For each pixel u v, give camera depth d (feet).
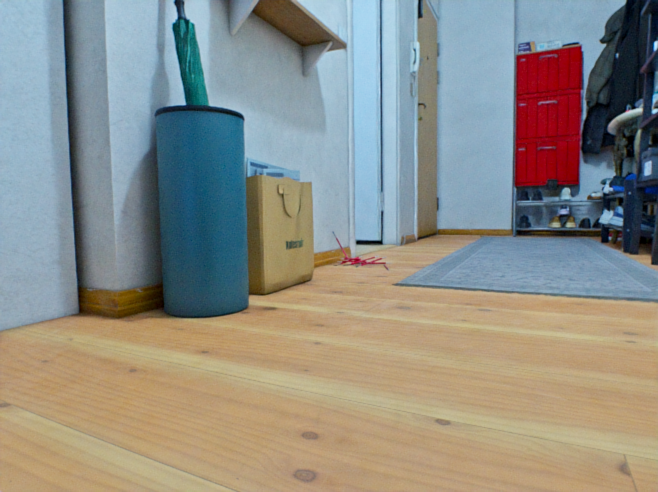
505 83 12.012
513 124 12.217
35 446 1.322
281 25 4.675
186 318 2.983
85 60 3.005
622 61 9.550
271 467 1.213
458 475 1.161
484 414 1.512
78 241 3.208
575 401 1.596
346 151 6.607
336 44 5.238
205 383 1.829
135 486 1.127
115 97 2.971
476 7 12.183
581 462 1.204
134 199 3.143
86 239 3.160
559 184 11.746
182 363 2.078
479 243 9.285
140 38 3.140
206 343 2.399
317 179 5.762
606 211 8.661
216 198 2.961
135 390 1.758
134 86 3.110
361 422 1.472
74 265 3.129
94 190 3.069
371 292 3.868
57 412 1.557
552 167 11.764
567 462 1.206
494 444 1.314
